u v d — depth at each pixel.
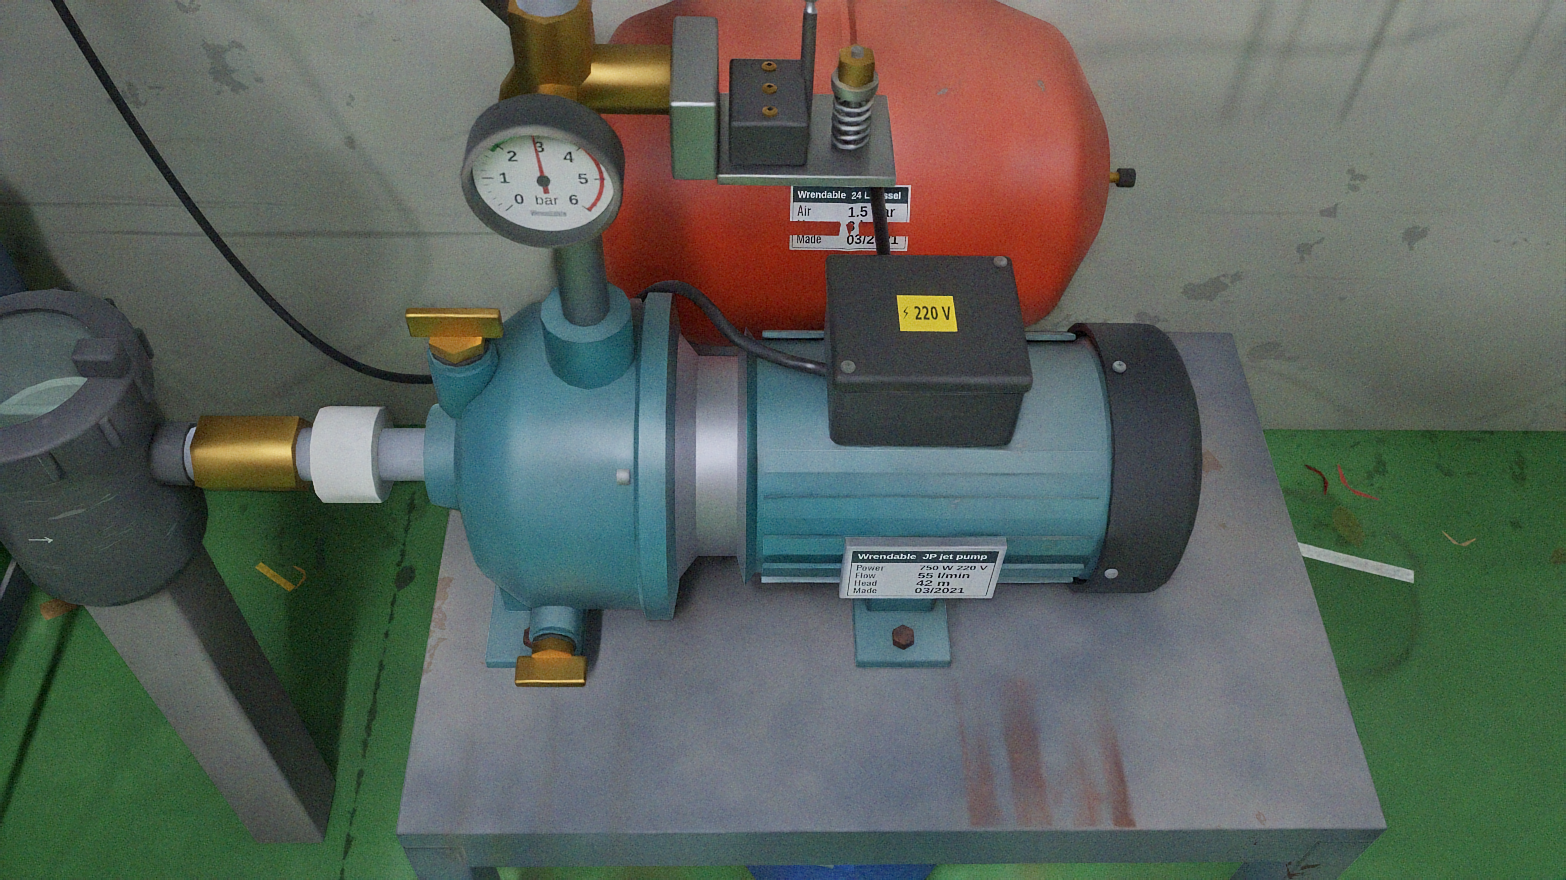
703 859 0.795
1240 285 1.328
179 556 0.818
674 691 0.816
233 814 1.190
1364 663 1.325
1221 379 0.992
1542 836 1.217
